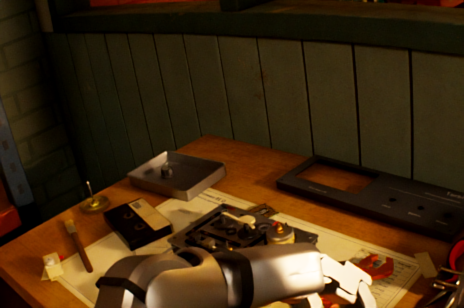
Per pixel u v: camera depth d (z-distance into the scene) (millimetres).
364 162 857
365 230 677
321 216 725
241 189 832
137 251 713
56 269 677
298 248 354
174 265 308
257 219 698
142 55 1159
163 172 896
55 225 811
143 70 1180
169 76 1122
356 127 840
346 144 868
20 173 987
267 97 949
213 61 1006
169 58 1096
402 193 718
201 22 970
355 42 760
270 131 981
